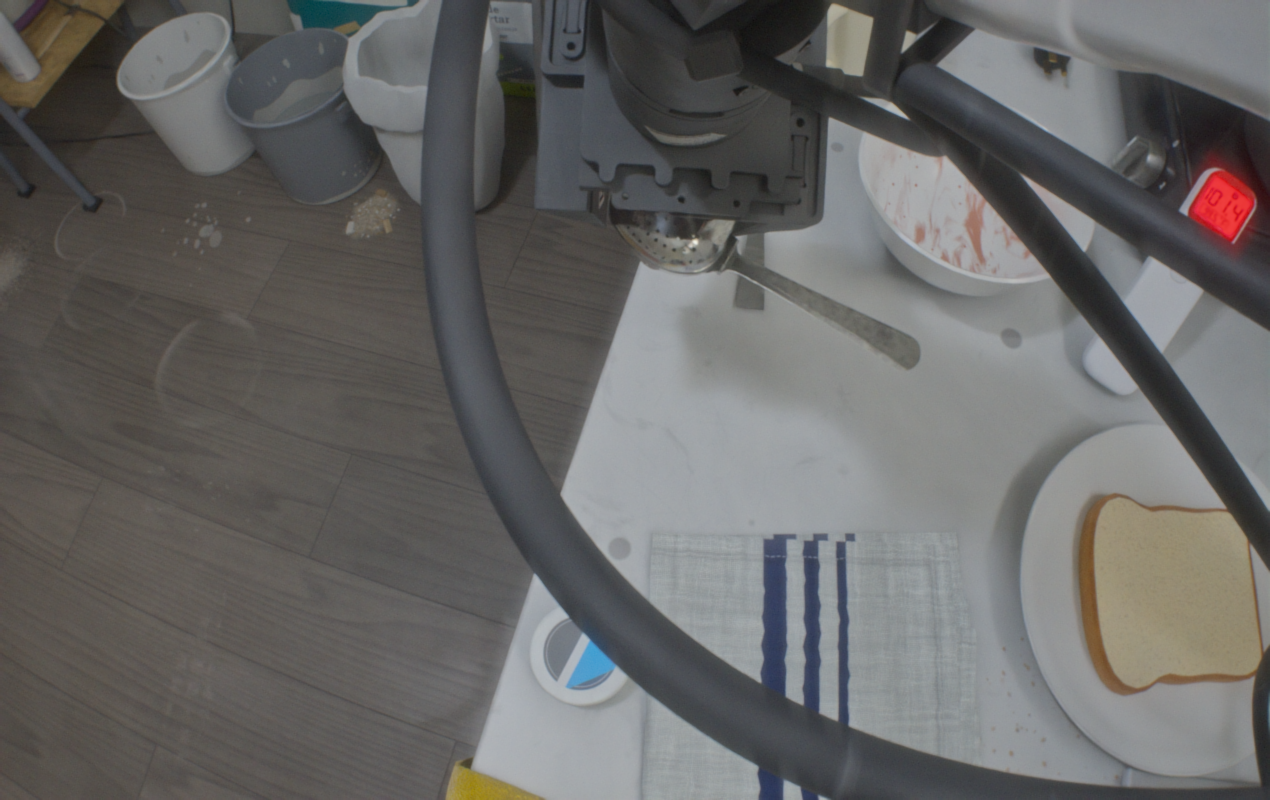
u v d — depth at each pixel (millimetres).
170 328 1332
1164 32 86
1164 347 419
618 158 271
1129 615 369
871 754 69
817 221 293
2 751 988
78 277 1390
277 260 1394
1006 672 377
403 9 1227
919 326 467
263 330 1327
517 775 358
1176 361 457
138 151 1539
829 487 423
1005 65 575
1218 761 333
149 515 1174
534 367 1292
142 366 1297
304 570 1141
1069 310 473
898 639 382
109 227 1444
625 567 404
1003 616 390
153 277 1384
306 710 1048
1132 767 352
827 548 405
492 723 369
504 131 1525
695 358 457
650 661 77
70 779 979
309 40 1348
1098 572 380
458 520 1178
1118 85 571
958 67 571
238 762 1010
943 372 453
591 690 360
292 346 1312
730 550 406
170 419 1251
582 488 423
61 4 1266
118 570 1132
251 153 1510
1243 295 84
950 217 494
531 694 376
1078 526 402
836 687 372
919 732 361
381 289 1362
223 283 1374
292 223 1432
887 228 427
